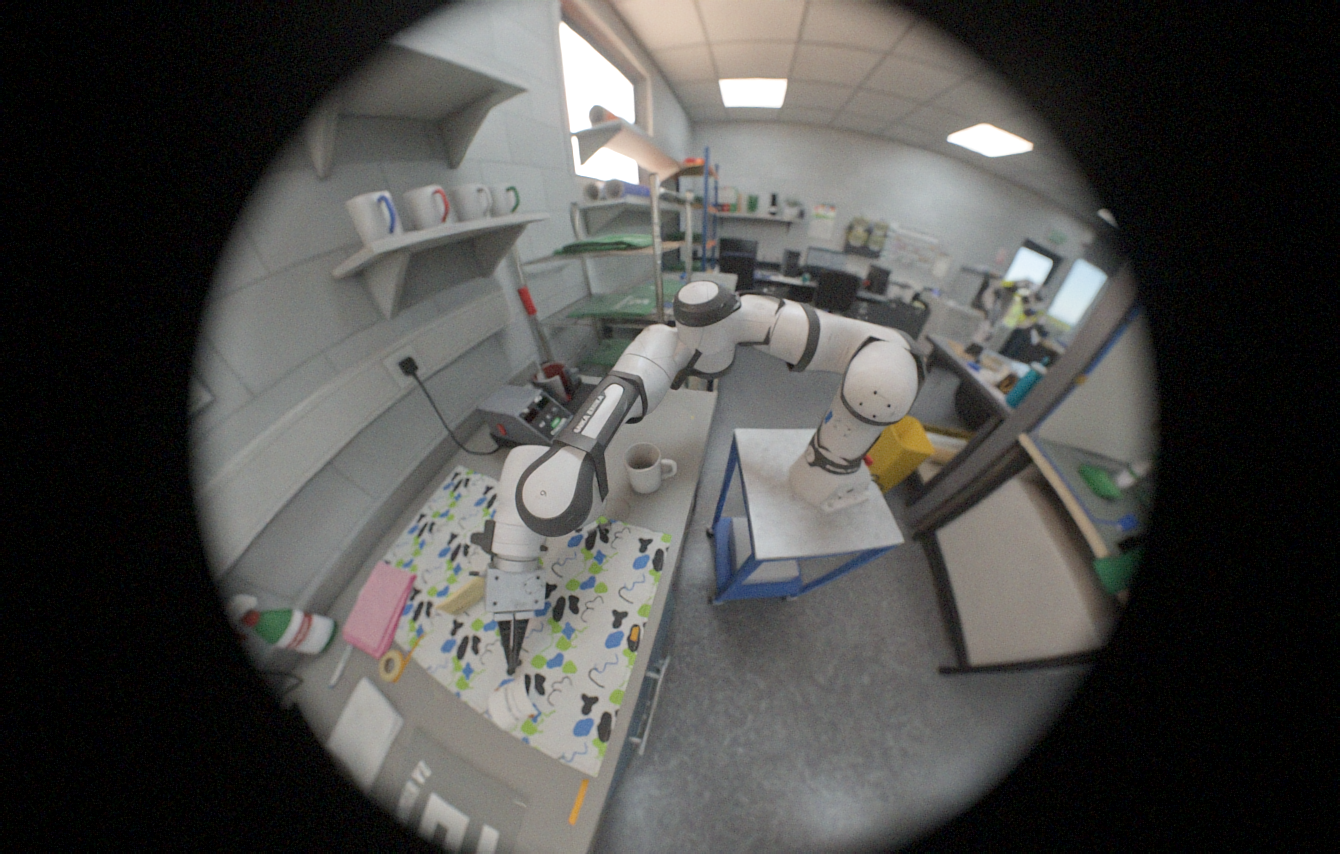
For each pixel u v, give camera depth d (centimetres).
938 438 136.2
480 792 15.2
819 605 98.0
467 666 28.9
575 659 32.5
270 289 17.4
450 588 38.6
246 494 16.0
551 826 13.7
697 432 71.5
